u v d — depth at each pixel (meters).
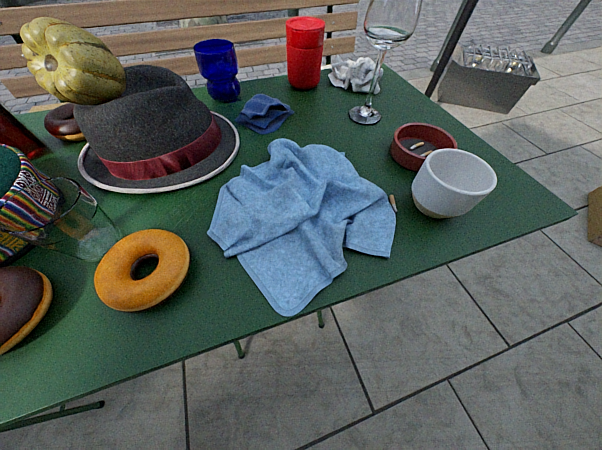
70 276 0.288
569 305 0.965
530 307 0.960
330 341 0.881
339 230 0.296
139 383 0.801
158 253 0.271
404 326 0.914
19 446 0.709
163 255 0.264
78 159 0.386
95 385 0.225
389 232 0.319
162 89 0.322
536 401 0.781
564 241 1.143
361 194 0.323
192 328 0.255
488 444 0.719
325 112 0.506
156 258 0.303
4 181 0.282
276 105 0.462
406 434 0.731
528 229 0.333
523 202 0.362
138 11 0.780
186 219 0.339
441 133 0.414
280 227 0.302
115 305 0.238
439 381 0.813
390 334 0.897
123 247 0.269
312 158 0.373
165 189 0.356
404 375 0.821
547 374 0.825
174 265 0.259
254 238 0.308
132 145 0.328
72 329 0.253
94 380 0.227
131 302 0.237
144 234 0.278
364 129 0.471
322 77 0.601
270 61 0.999
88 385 0.225
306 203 0.317
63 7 0.724
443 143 0.416
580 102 1.908
